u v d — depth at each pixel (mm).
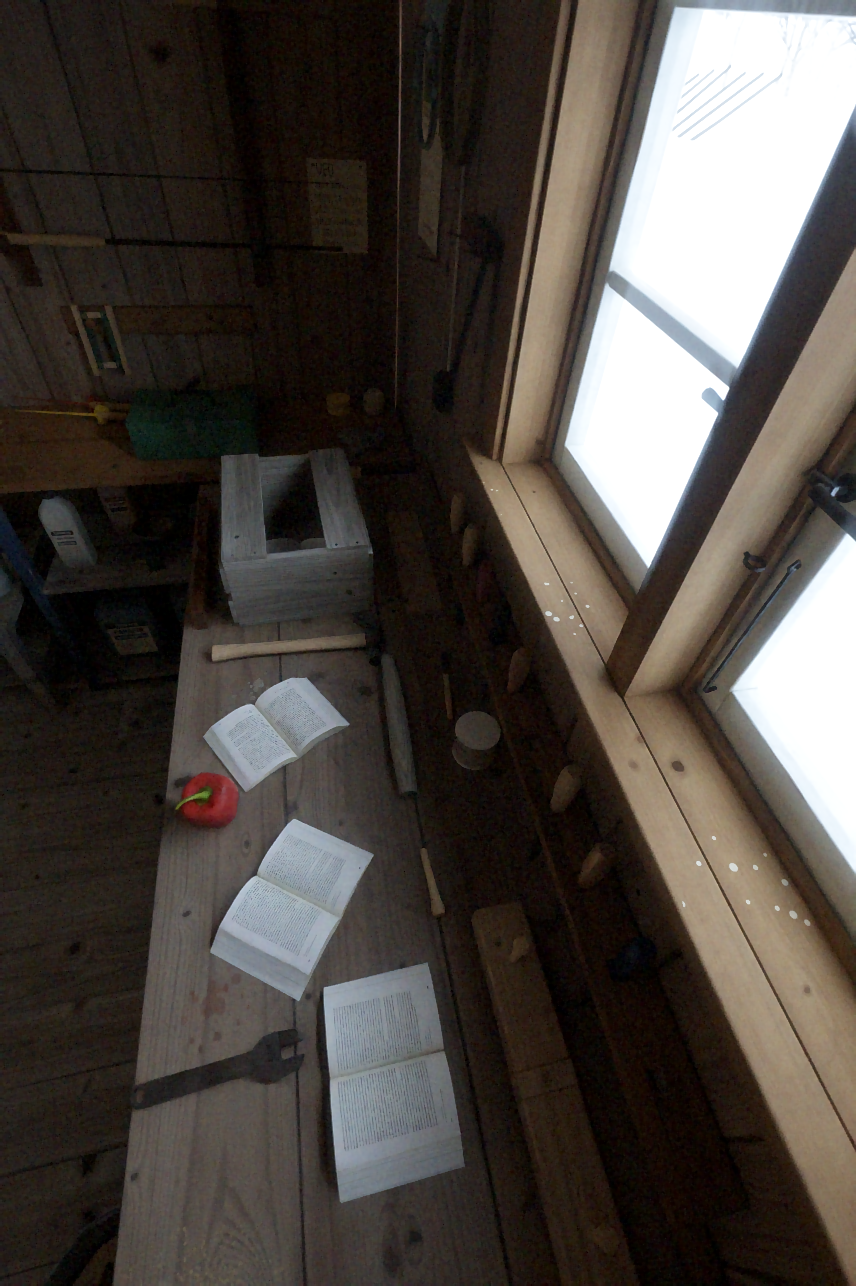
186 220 1474
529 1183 648
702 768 587
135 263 1518
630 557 748
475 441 998
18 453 1543
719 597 540
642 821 543
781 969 465
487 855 895
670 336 626
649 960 565
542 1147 635
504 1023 710
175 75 1283
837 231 333
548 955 806
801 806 513
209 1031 722
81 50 1228
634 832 547
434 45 965
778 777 537
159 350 1681
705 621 565
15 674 1924
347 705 1066
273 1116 672
